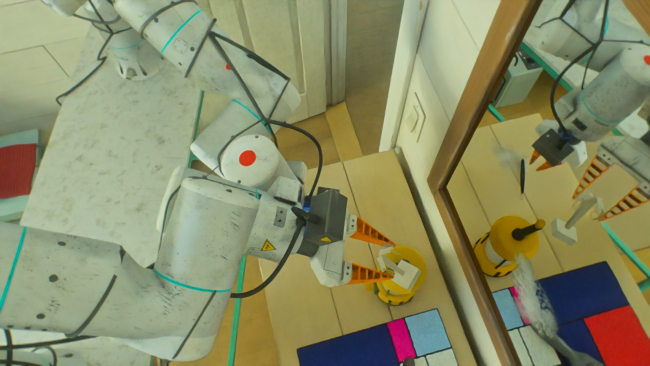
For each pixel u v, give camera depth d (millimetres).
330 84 2401
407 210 1154
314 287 1072
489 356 968
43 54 1792
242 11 1729
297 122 2522
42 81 1911
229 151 752
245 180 724
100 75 1377
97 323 474
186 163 1241
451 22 758
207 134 794
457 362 989
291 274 1087
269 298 1062
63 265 454
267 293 1068
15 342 1041
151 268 591
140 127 1292
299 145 2456
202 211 520
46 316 447
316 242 627
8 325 440
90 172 1231
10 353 617
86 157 1252
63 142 1275
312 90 2316
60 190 1209
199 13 768
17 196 1841
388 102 1194
